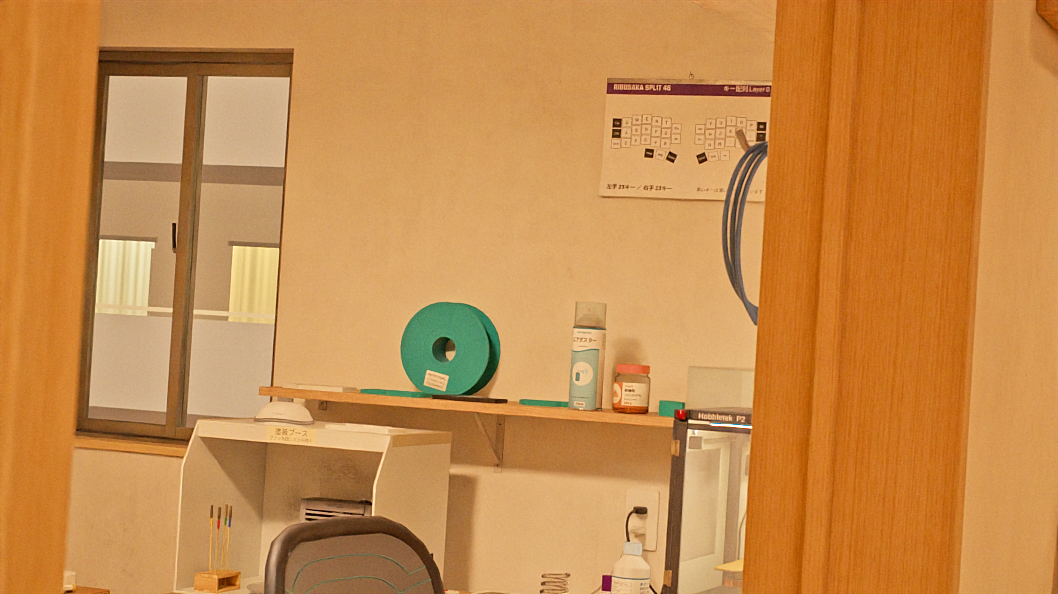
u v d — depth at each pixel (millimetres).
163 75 5001
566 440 4493
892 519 1170
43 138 364
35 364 365
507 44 4569
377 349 4658
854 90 1181
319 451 4501
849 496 1179
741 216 1381
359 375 4672
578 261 4496
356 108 4695
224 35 4821
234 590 4283
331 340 4699
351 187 4693
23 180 360
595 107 4492
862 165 1182
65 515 376
